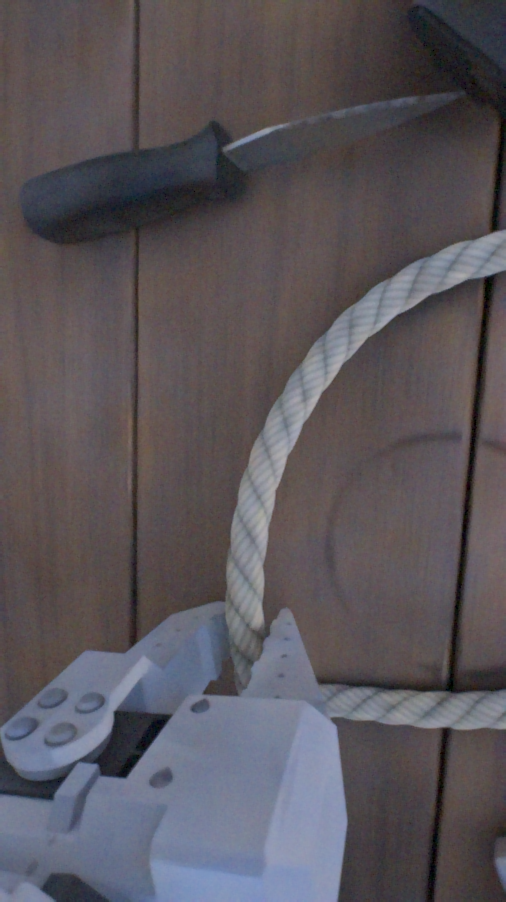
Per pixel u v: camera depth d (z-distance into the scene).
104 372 0.249
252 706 0.121
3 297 0.268
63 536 0.271
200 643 0.174
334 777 0.114
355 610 0.214
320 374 0.182
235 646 0.175
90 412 0.255
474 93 0.170
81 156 0.241
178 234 0.226
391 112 0.174
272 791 0.097
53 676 0.286
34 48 0.244
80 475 0.262
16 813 0.107
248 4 0.203
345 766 0.224
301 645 0.158
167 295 0.232
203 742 0.112
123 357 0.244
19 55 0.247
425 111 0.175
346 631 0.217
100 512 0.260
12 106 0.252
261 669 0.147
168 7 0.216
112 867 0.095
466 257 0.171
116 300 0.242
